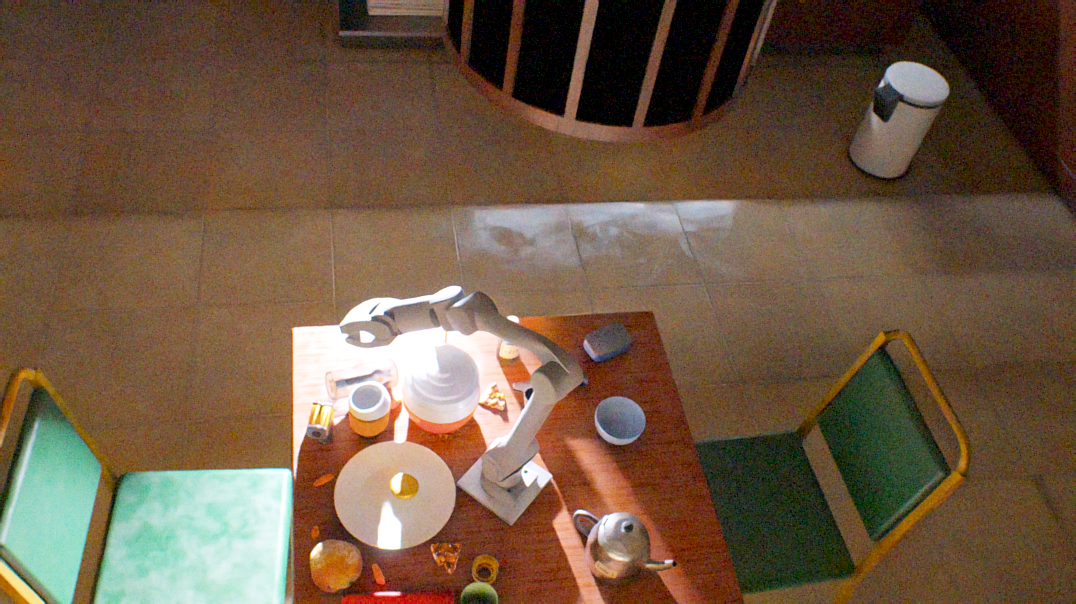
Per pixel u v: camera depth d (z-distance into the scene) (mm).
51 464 1916
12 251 3212
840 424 2427
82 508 2042
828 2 4363
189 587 2094
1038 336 3614
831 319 3525
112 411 2868
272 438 2882
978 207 4075
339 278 3331
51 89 3765
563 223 3664
